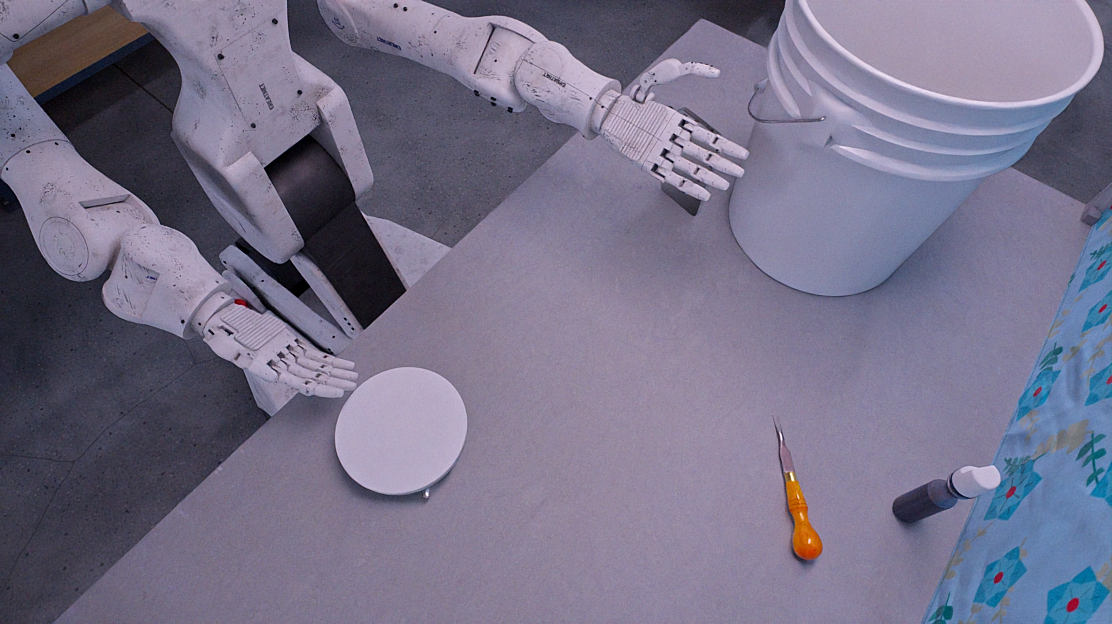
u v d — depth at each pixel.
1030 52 0.683
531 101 0.755
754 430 0.771
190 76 0.721
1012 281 0.886
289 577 0.680
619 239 0.914
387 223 1.452
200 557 0.689
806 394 0.795
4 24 0.480
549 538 0.705
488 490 0.731
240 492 0.725
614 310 0.854
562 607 0.669
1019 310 0.862
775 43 0.713
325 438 0.759
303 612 0.663
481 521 0.713
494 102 0.838
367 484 0.698
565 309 0.854
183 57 0.650
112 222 0.684
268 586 0.675
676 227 0.926
